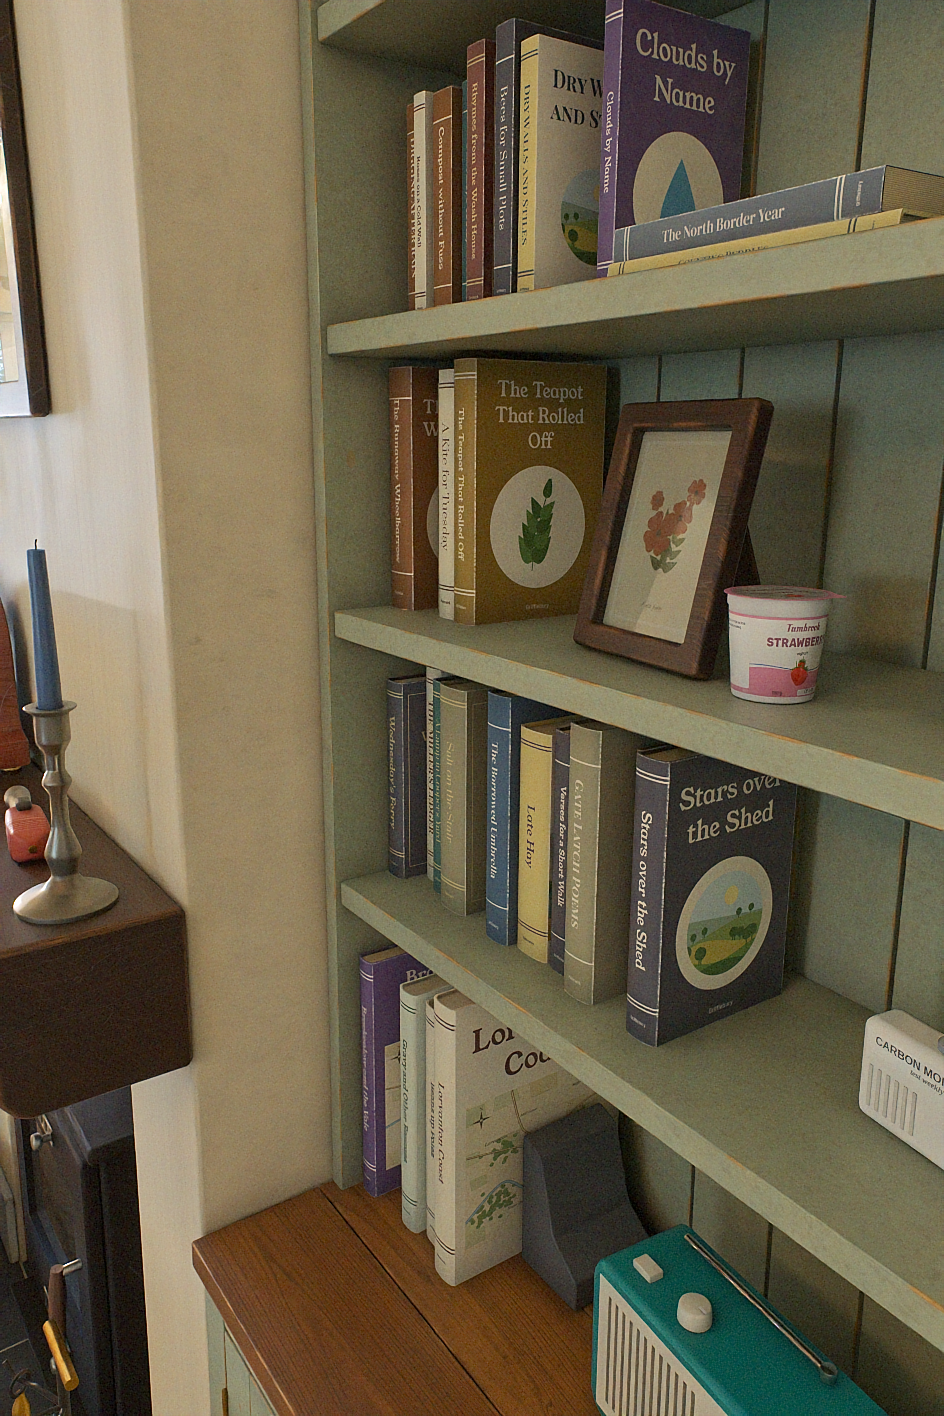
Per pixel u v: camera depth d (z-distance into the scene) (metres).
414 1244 1.109
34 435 1.266
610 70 0.768
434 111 0.907
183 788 1.016
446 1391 0.943
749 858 0.828
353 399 1.008
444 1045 1.003
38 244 1.145
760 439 0.717
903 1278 0.591
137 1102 1.273
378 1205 1.164
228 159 0.928
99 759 1.221
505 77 0.809
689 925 0.802
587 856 0.841
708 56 0.804
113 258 0.959
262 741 1.053
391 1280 1.063
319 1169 1.196
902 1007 0.841
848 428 0.814
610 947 0.865
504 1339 0.996
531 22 0.803
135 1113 1.287
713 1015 0.840
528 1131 1.072
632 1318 0.850
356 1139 1.184
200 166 0.916
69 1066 0.996
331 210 0.961
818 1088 0.760
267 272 0.965
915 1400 0.883
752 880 0.836
